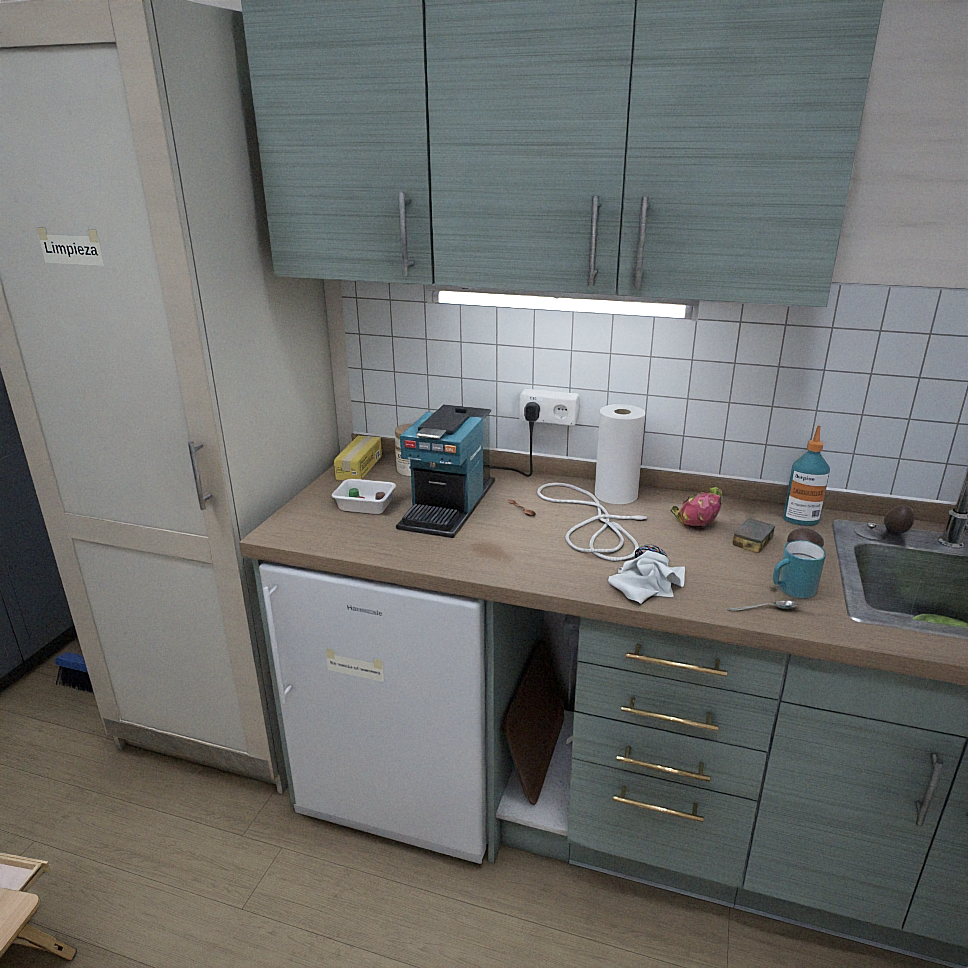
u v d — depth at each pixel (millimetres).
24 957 1826
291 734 2022
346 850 2086
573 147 1474
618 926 1883
